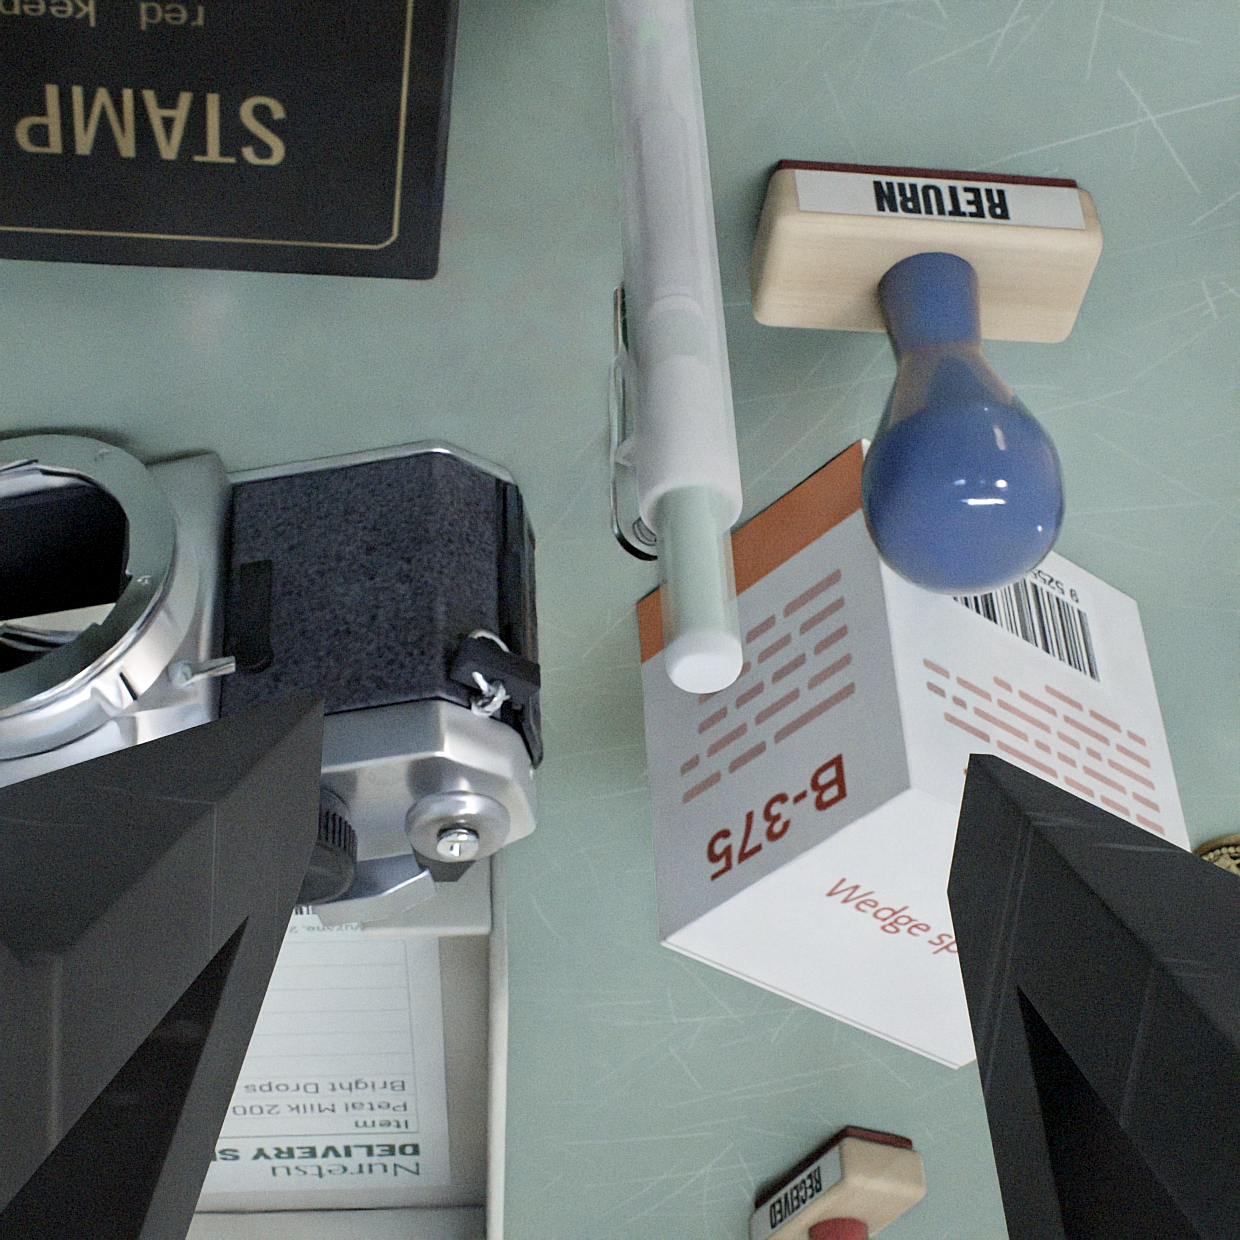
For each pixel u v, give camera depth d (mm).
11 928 115
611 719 518
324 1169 658
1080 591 480
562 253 417
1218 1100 116
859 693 427
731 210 411
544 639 497
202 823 136
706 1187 686
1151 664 511
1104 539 480
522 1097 642
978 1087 648
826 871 426
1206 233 420
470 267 419
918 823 416
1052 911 144
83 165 374
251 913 151
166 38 357
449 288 422
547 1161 670
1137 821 451
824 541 451
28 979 108
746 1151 671
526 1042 620
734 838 438
